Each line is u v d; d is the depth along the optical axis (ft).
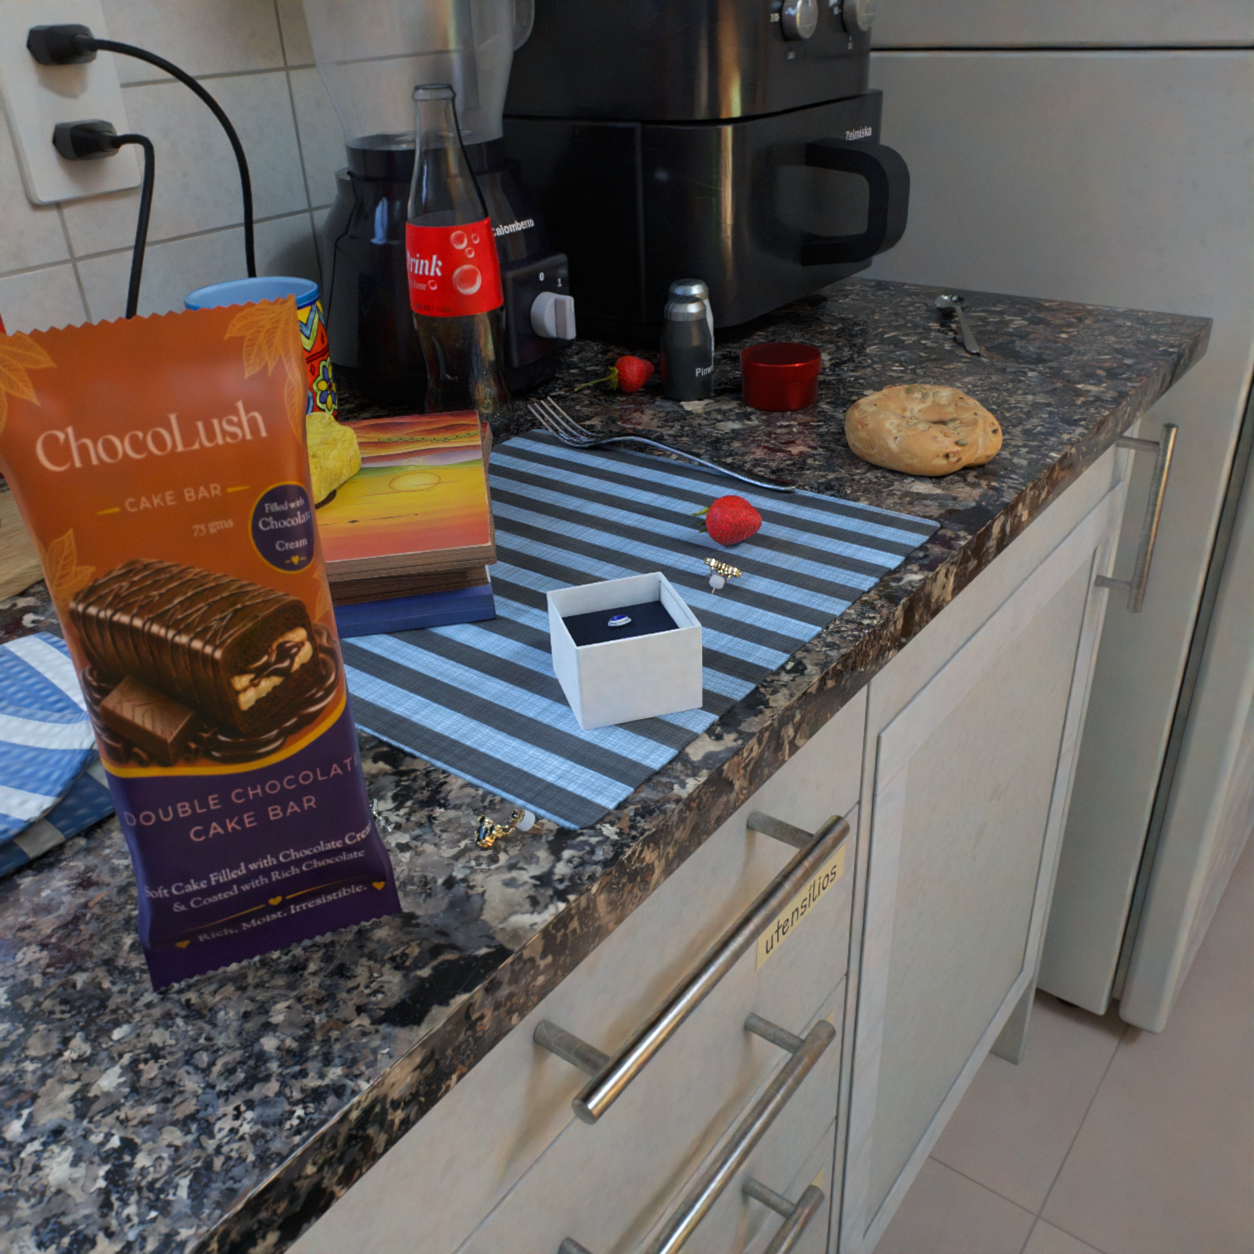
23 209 2.426
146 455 0.911
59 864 1.332
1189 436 3.468
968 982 3.457
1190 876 4.077
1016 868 3.566
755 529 1.926
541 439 2.471
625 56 2.677
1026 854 3.627
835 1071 2.622
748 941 1.635
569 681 1.536
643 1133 1.872
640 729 1.512
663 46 2.620
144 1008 1.138
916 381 2.719
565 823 1.351
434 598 1.804
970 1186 4.099
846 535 1.997
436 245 2.263
